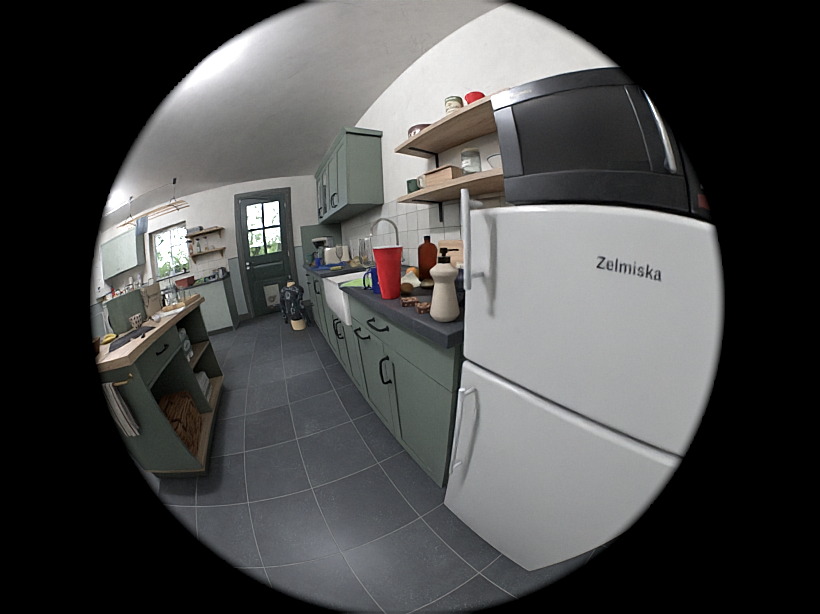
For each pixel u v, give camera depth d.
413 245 1.516
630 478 0.113
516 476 0.326
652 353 0.128
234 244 3.005
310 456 0.953
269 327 2.973
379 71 1.034
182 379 0.854
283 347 2.322
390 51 0.793
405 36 0.632
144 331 0.524
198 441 0.700
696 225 0.056
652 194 0.122
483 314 0.362
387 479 0.845
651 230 0.113
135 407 0.315
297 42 0.497
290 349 2.276
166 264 8.599
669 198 0.099
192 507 0.312
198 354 1.102
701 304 0.065
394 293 0.729
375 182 1.659
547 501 0.248
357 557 0.408
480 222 0.324
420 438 0.773
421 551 0.449
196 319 1.264
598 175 0.185
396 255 0.689
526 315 0.289
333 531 0.524
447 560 0.392
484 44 0.503
